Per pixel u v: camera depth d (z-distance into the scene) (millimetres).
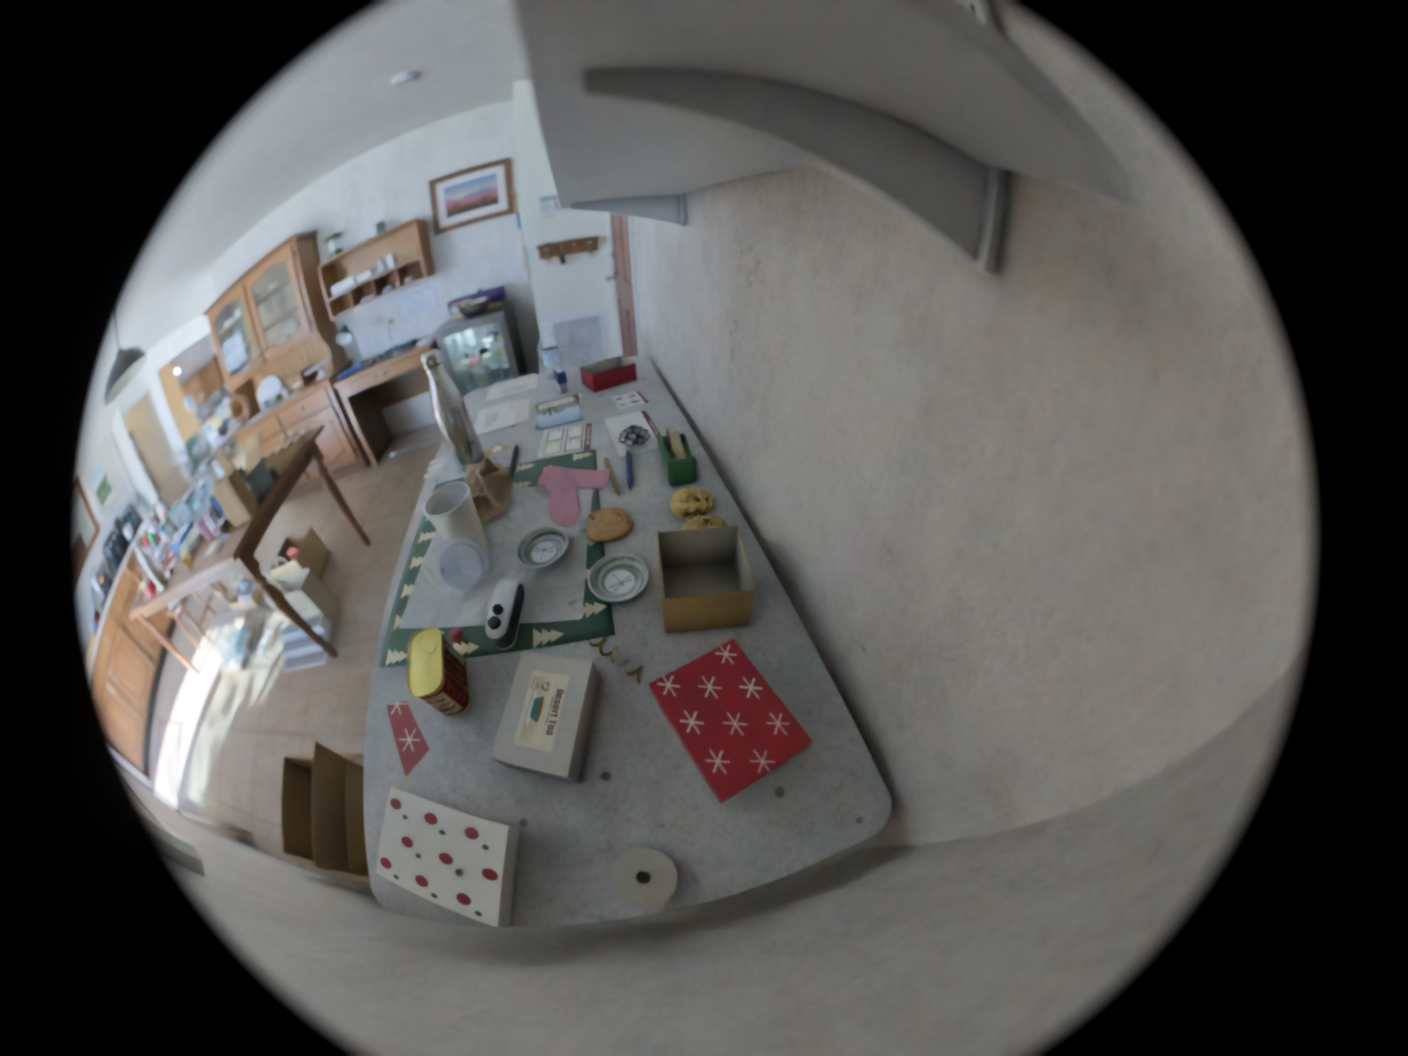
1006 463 199
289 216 879
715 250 553
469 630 528
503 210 1744
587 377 1095
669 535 562
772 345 477
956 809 266
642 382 1144
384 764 357
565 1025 83
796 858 316
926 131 87
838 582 461
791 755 354
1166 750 70
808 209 299
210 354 2199
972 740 254
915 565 316
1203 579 64
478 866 257
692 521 656
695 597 478
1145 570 105
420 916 215
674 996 130
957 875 173
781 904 324
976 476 229
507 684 470
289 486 1033
